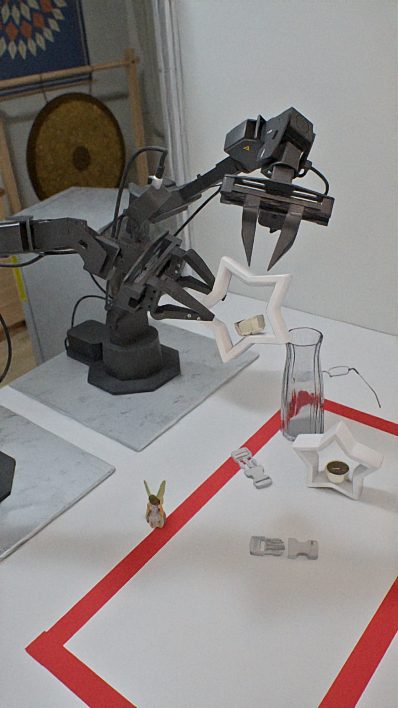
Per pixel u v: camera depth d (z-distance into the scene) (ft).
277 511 3.152
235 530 3.062
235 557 2.915
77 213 7.620
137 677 2.428
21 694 2.400
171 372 4.285
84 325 4.693
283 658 2.451
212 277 2.609
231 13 4.276
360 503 3.154
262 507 3.184
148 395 4.110
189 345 4.655
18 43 10.826
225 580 2.804
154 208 2.297
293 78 4.203
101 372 4.357
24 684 2.436
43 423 3.980
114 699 2.355
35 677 2.459
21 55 10.940
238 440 3.677
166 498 3.297
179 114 4.905
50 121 10.480
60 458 3.606
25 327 11.080
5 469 3.511
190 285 2.658
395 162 4.014
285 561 2.871
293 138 2.716
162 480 3.422
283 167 2.645
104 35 12.212
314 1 3.874
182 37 4.619
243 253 5.198
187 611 2.676
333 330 4.751
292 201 2.581
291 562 2.863
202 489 3.335
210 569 2.865
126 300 2.377
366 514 3.085
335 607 2.635
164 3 4.434
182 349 4.610
